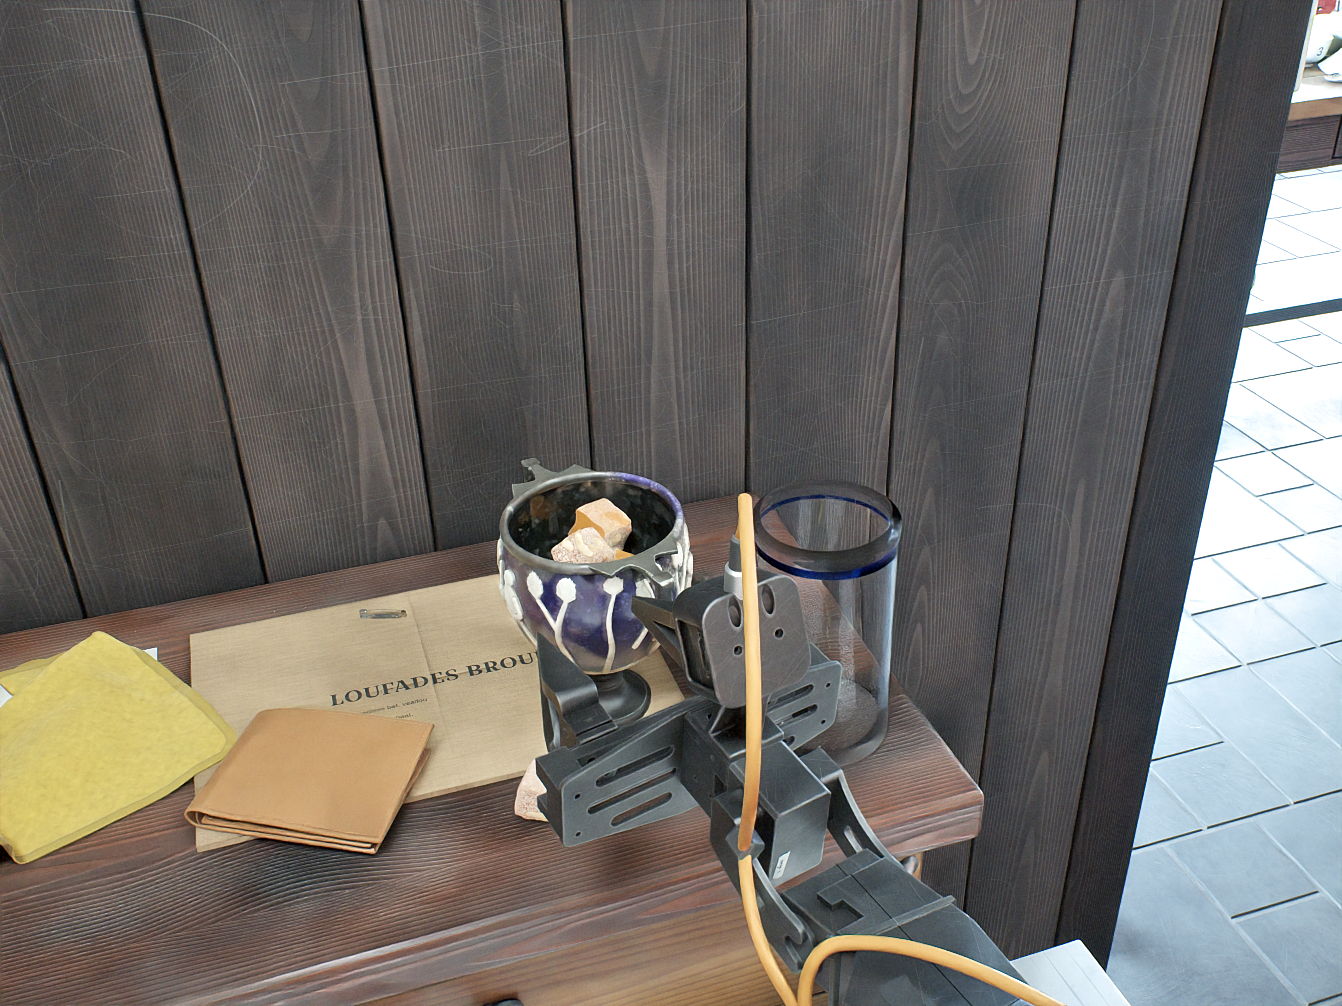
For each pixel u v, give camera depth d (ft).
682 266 3.167
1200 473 4.029
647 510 2.692
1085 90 3.270
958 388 3.596
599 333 3.186
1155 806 6.518
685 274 3.180
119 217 2.723
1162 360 3.770
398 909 2.337
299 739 2.596
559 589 2.421
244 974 2.226
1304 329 11.178
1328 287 11.926
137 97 2.624
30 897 2.383
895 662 4.031
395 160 2.837
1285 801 6.524
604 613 2.441
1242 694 7.214
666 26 2.876
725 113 3.013
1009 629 4.115
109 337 2.835
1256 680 7.312
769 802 1.789
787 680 1.793
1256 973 5.668
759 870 1.769
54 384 2.848
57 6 2.505
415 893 2.367
